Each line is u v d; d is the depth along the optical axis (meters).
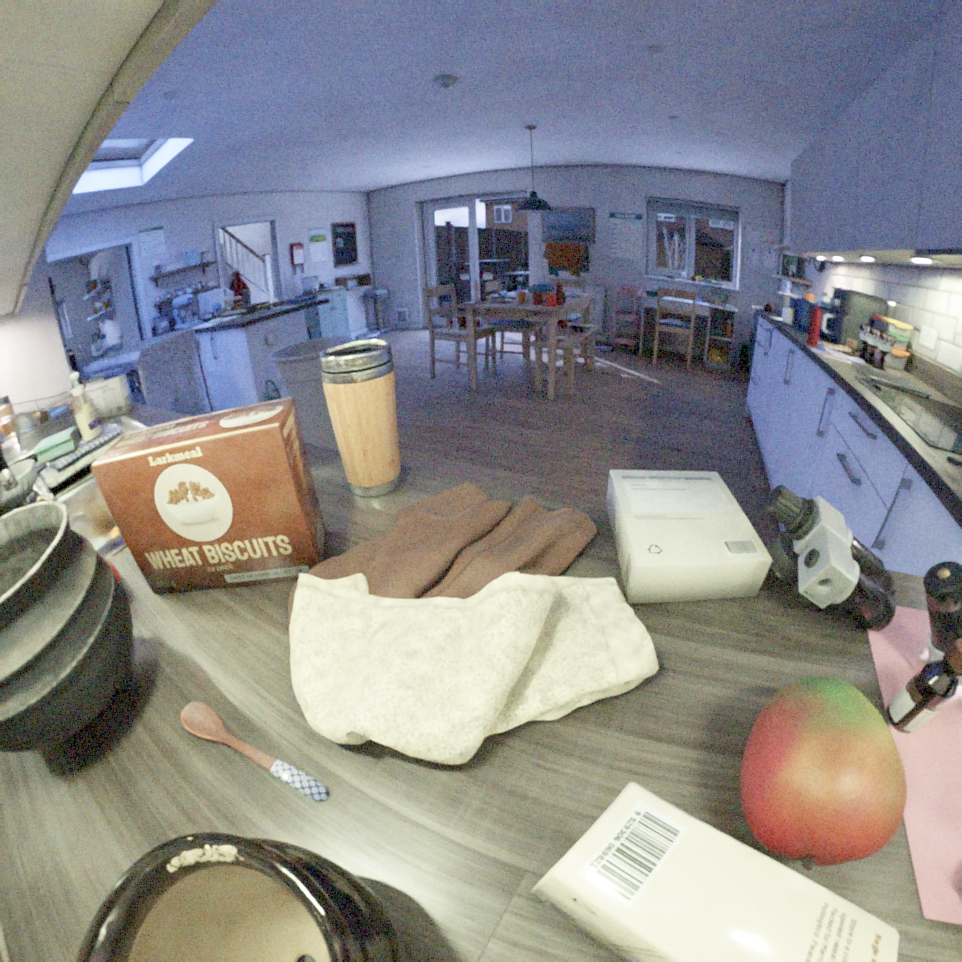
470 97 2.109
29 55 0.105
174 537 0.319
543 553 0.386
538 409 3.203
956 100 0.404
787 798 0.123
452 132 2.938
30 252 0.488
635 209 4.265
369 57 1.381
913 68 0.506
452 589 0.337
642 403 3.289
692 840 0.089
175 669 0.265
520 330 3.914
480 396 3.499
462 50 1.413
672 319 4.401
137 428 0.808
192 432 0.307
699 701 0.243
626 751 0.220
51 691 0.142
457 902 0.140
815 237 1.676
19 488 0.491
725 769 0.192
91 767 0.167
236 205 3.760
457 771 0.217
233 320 2.790
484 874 0.155
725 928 0.060
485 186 4.903
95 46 0.127
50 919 0.080
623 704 0.252
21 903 0.080
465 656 0.254
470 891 0.146
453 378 3.980
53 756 0.162
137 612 0.314
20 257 0.484
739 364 4.473
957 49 0.350
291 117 1.982
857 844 0.090
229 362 2.859
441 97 2.078
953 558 0.408
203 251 3.609
